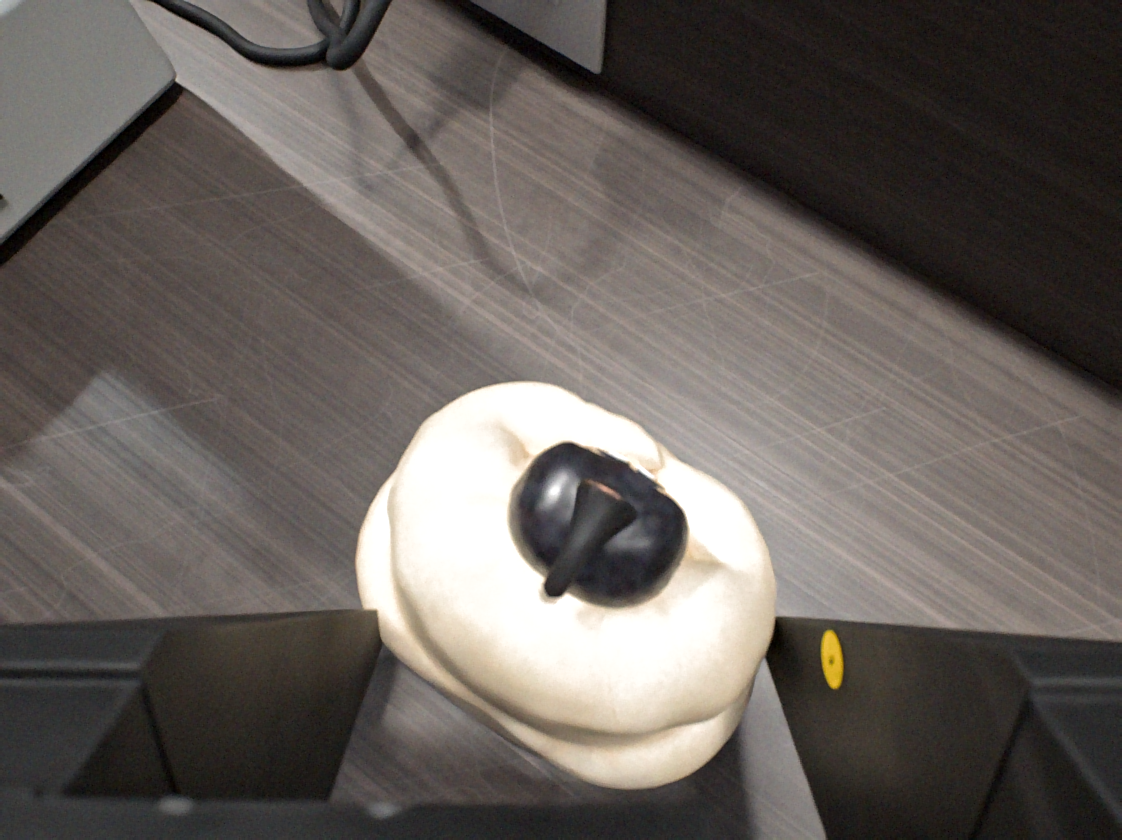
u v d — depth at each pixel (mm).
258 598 236
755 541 158
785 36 224
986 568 242
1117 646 78
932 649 91
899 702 100
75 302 267
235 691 91
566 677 134
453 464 145
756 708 228
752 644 142
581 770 155
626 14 257
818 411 258
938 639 90
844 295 271
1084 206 210
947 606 238
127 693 70
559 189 283
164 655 75
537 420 161
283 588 237
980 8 183
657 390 259
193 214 278
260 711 99
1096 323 242
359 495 247
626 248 276
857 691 114
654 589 134
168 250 274
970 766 82
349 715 141
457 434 151
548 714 138
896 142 232
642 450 164
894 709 101
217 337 263
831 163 256
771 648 161
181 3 301
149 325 265
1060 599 239
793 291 272
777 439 254
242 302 268
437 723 226
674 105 280
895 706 101
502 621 136
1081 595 240
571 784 221
